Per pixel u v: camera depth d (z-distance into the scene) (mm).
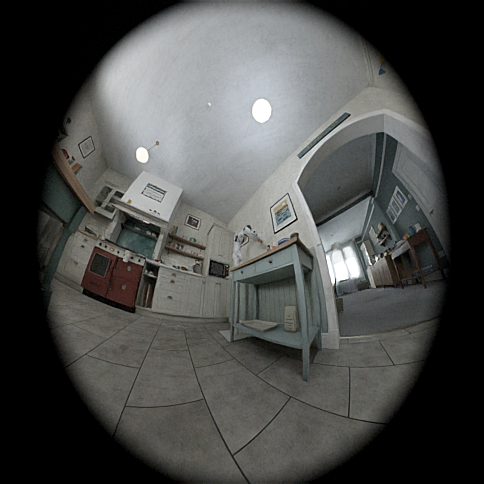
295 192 1426
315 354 560
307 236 1141
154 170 1796
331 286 757
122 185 1500
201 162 1898
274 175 2055
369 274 2664
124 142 975
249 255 2113
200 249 2761
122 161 1266
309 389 266
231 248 2794
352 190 1993
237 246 1913
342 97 570
